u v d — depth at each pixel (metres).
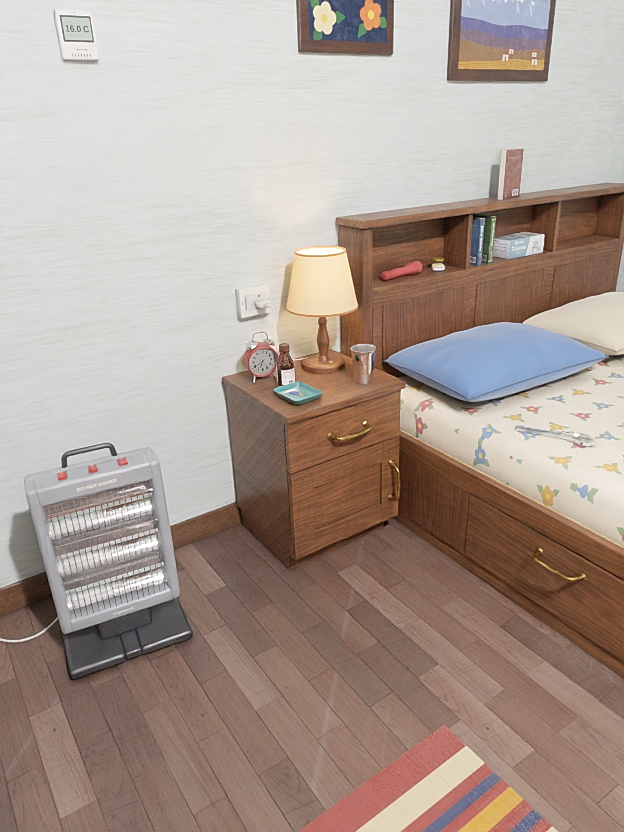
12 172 1.487
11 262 1.549
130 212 1.667
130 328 1.772
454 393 1.888
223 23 1.640
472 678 1.570
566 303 2.627
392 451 1.971
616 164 2.688
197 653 1.677
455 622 1.747
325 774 1.352
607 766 1.346
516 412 1.891
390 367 2.189
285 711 1.501
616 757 1.364
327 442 1.805
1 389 1.635
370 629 1.735
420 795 1.297
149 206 1.690
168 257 1.765
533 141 2.412
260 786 1.333
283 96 1.796
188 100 1.655
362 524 2.007
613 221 2.693
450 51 2.046
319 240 2.024
